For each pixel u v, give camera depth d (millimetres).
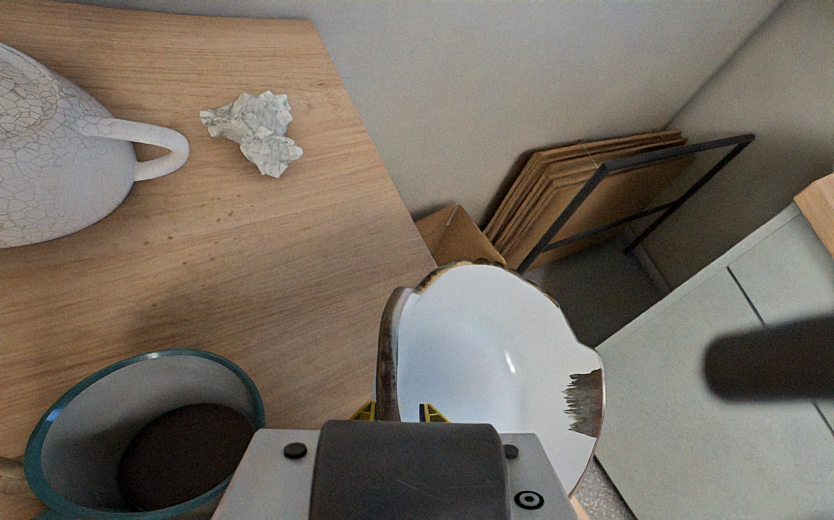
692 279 771
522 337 288
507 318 280
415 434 113
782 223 643
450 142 853
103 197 267
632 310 1511
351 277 379
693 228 1471
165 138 274
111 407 216
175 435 261
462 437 117
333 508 92
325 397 328
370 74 595
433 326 249
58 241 275
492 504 107
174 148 279
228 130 352
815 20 1052
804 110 1143
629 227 1626
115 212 298
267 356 316
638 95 1126
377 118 679
